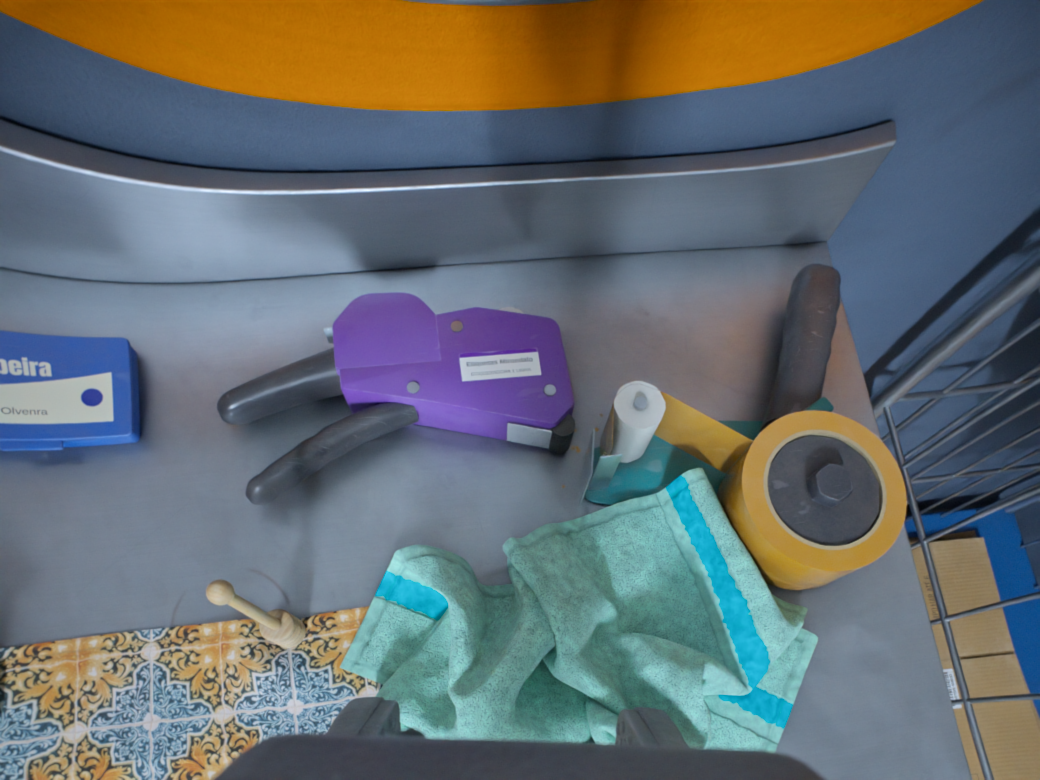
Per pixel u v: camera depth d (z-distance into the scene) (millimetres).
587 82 368
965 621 1206
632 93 378
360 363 402
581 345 458
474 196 406
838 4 373
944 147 466
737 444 403
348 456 426
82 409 405
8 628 386
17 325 427
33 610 390
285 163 389
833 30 381
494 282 463
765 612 393
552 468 436
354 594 407
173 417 423
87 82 361
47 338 413
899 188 485
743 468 388
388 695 364
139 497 409
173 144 379
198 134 374
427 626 403
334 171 396
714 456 427
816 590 432
